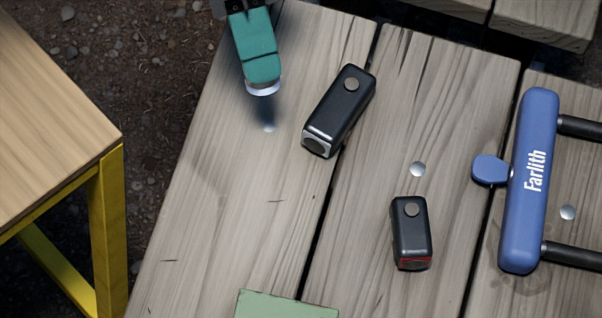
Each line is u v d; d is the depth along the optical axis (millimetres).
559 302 1276
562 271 1288
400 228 1258
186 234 1272
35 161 1413
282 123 1323
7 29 1468
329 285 1264
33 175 1407
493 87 1356
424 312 1262
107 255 1652
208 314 1244
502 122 1342
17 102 1437
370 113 1334
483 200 1309
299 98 1334
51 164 1413
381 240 1285
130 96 2200
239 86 1334
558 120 1321
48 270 1941
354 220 1291
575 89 1362
